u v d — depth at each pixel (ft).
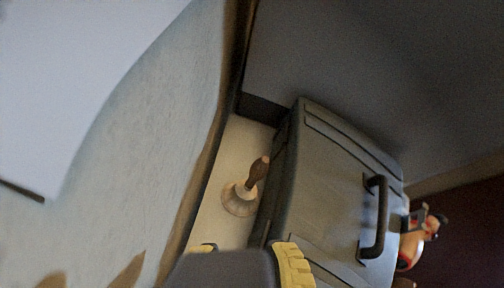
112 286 0.353
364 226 0.476
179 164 0.456
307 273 0.225
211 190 1.127
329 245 0.559
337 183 0.496
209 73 0.319
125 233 0.313
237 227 1.117
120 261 0.343
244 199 0.936
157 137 0.257
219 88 0.533
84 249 0.214
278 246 0.315
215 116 0.718
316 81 0.326
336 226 0.535
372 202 0.432
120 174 0.214
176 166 0.437
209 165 1.329
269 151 0.969
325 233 0.559
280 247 0.310
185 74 0.211
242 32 0.452
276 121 0.822
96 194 0.189
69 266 0.198
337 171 0.482
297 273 0.234
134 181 0.259
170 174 0.417
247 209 1.037
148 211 0.379
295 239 0.596
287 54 0.280
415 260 0.386
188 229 1.539
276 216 0.703
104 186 0.195
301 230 0.592
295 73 0.360
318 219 0.561
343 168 0.465
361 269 0.511
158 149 0.284
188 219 1.235
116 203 0.240
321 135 0.467
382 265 0.457
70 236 0.179
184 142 0.411
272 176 0.863
